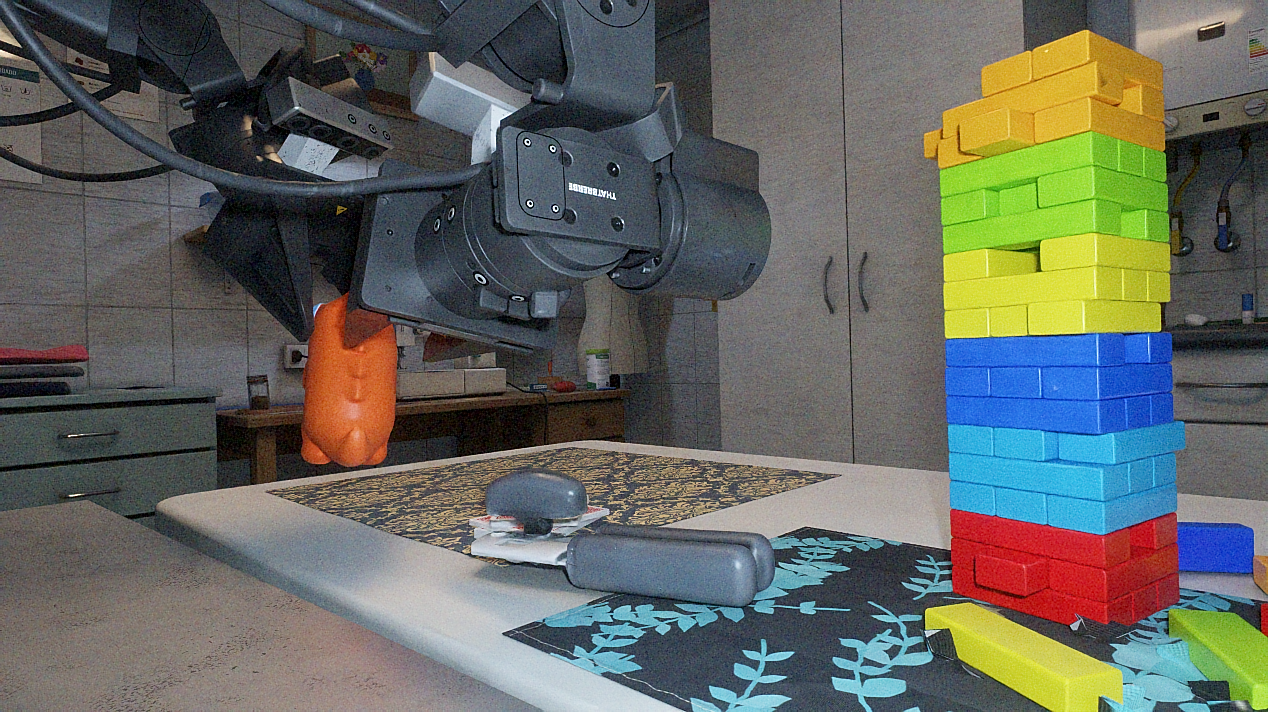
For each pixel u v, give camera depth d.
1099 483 0.319
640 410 3.318
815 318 2.024
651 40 0.290
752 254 0.334
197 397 1.764
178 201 2.153
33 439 1.550
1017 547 0.350
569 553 0.404
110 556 0.472
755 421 2.172
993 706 0.260
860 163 1.922
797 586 0.400
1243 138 1.767
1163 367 0.352
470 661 0.322
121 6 0.496
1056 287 0.332
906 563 0.437
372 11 0.287
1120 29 2.000
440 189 0.353
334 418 0.444
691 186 0.311
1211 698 0.255
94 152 2.010
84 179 0.580
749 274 0.341
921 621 0.343
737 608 0.368
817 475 0.756
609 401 2.595
